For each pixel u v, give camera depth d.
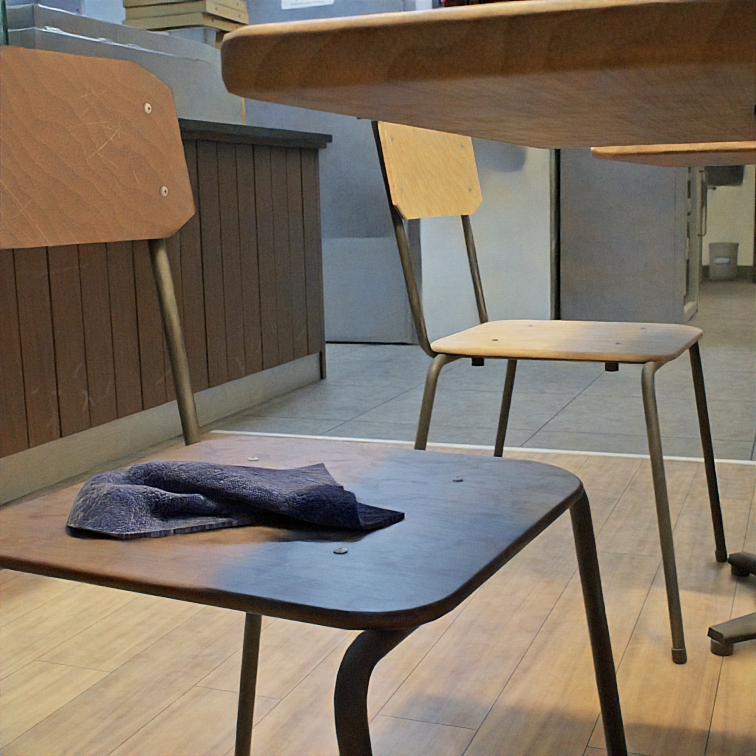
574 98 0.529
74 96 0.982
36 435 2.628
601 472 2.679
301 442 1.054
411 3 4.862
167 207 1.064
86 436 2.829
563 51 0.411
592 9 0.405
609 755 1.009
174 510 0.793
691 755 1.318
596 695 1.486
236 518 0.789
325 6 4.968
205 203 3.326
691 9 0.393
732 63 0.398
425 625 1.748
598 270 4.839
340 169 5.071
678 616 1.570
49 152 0.949
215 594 0.659
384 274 5.076
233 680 1.564
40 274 2.621
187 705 1.489
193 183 3.261
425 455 0.989
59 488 2.664
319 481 0.846
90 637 1.734
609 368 1.687
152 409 3.114
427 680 1.548
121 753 1.361
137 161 1.039
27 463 2.615
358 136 5.013
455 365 4.451
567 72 0.418
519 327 1.930
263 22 5.091
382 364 4.531
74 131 0.977
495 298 4.949
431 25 0.426
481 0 4.752
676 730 1.382
